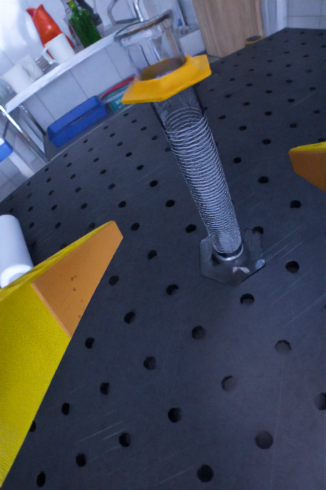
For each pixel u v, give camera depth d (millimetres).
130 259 288
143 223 309
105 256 96
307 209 237
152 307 246
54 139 1178
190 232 292
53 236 367
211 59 2449
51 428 213
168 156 363
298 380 167
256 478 142
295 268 225
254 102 365
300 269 211
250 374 183
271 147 299
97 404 213
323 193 239
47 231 380
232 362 193
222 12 1860
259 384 176
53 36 974
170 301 243
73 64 889
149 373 213
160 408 193
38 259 353
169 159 358
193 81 98
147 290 258
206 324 218
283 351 193
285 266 220
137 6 823
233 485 144
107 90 1424
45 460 197
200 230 273
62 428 210
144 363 221
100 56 1320
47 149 1283
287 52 433
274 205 254
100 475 176
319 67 362
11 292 53
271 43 476
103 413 206
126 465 175
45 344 57
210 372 195
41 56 1188
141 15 852
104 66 1373
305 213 236
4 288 67
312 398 156
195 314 227
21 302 54
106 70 1395
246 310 211
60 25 1122
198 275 246
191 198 302
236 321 210
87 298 77
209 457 160
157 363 215
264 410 165
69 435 204
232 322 211
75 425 208
